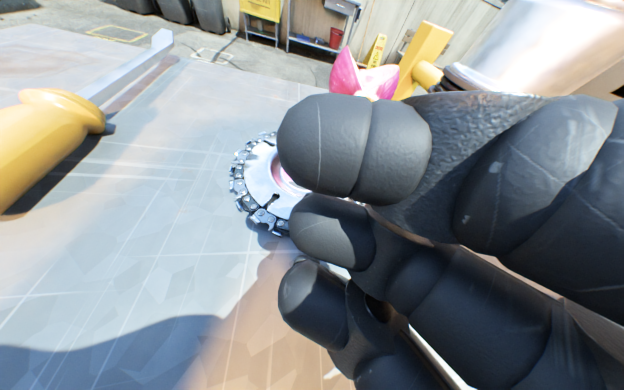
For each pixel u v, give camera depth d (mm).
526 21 88
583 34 78
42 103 73
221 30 2520
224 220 83
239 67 2047
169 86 138
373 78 141
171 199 82
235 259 73
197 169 96
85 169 81
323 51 3288
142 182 84
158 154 96
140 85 130
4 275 55
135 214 75
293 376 57
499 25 100
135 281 61
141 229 72
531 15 87
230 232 80
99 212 72
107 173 83
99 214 71
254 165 97
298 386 55
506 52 97
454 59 3597
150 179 86
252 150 105
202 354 55
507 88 102
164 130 108
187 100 132
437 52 425
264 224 86
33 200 69
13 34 130
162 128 109
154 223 74
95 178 80
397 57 3407
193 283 65
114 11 2153
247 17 2794
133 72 116
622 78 115
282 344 61
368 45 3261
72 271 59
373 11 2851
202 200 86
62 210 69
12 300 52
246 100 153
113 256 64
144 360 51
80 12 1909
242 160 98
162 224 75
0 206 58
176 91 136
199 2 2235
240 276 70
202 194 88
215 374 53
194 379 51
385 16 2917
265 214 82
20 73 108
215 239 76
